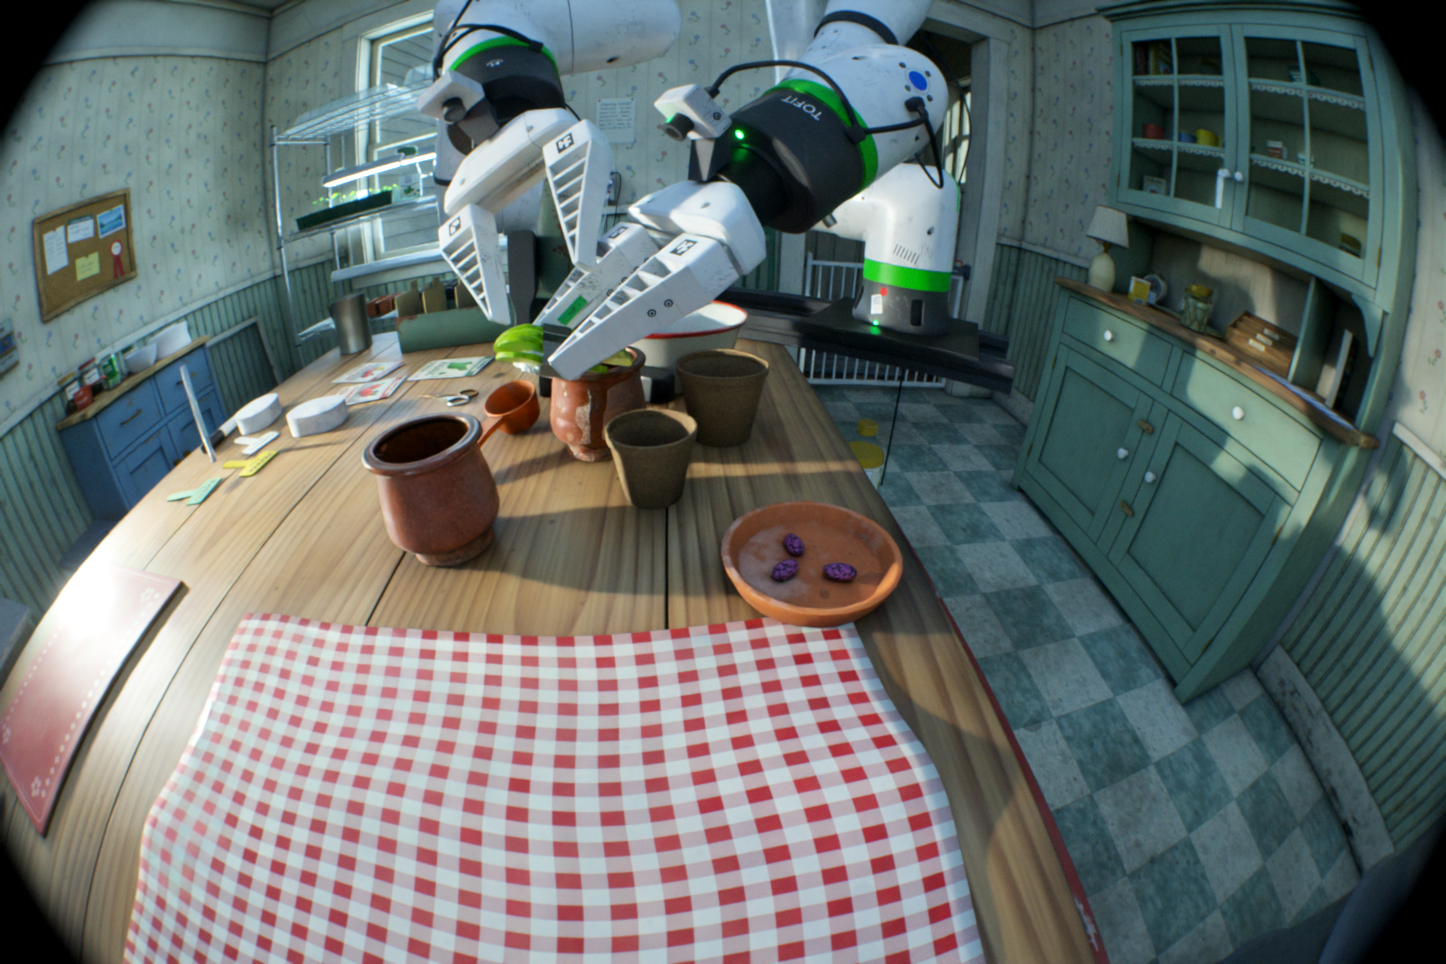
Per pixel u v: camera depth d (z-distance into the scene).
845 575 0.303
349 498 0.381
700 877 0.162
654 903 0.151
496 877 0.151
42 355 0.464
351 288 2.006
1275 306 0.803
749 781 0.201
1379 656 0.416
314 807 0.154
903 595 0.307
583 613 0.290
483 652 0.257
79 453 0.663
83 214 0.478
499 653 0.257
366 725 0.203
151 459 0.932
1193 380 0.915
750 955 0.131
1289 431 0.615
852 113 0.255
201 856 0.101
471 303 0.795
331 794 0.163
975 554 1.497
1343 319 0.542
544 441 0.473
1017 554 1.492
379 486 0.280
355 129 1.553
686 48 1.618
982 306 2.358
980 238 2.154
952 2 1.450
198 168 1.051
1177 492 1.011
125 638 0.188
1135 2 0.644
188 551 0.294
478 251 0.304
